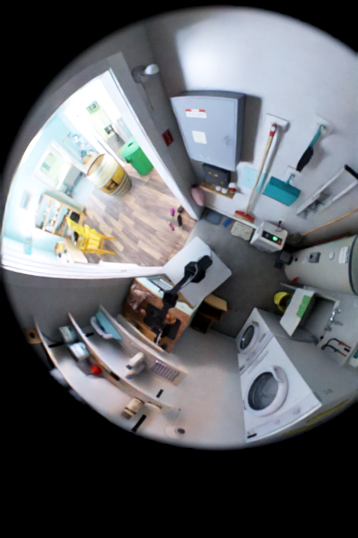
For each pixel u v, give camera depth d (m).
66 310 0.280
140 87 0.290
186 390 0.388
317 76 0.126
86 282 0.466
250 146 0.673
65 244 1.315
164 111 0.534
